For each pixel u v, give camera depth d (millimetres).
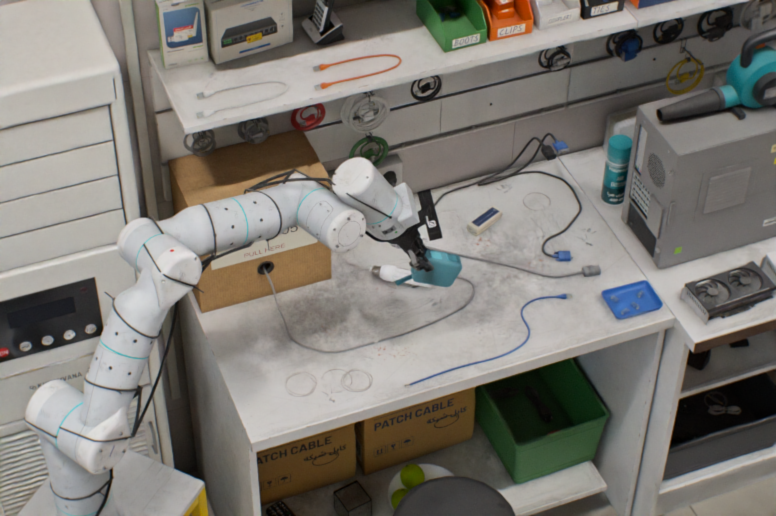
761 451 4458
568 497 4332
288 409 3598
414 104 3923
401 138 3980
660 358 3992
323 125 3859
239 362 3704
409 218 3305
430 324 3798
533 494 4339
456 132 4061
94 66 3111
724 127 3755
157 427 3882
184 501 3483
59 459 3202
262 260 3780
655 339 3923
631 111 4206
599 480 4376
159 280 3022
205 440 4239
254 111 3365
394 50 3532
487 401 4361
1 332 3461
